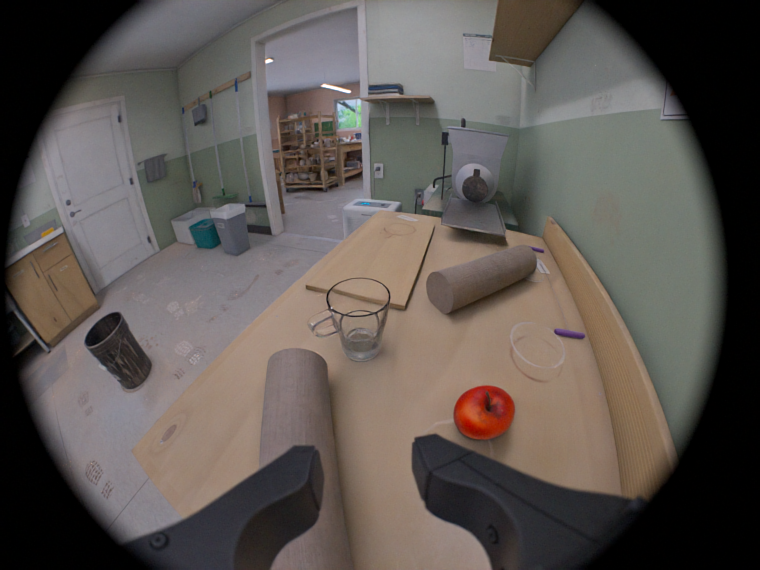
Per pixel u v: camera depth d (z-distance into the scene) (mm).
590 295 347
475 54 1036
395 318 409
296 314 423
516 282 484
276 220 2502
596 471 146
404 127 1527
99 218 1614
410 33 1094
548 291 450
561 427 211
